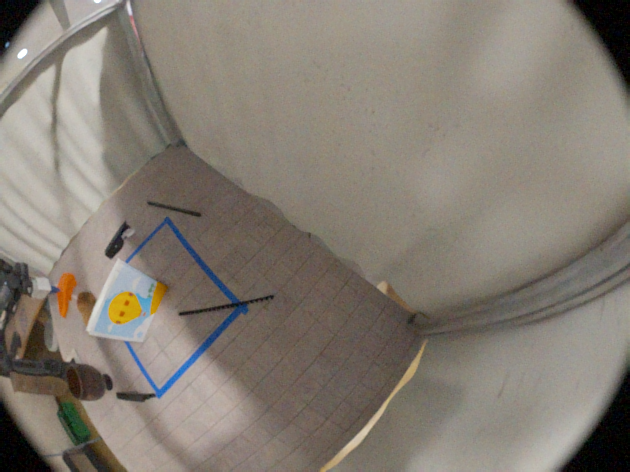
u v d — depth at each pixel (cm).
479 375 21.9
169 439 29.9
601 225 6.1
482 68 11.1
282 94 29.3
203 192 73.4
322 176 41.2
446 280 35.0
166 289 53.9
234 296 54.3
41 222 42.5
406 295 50.7
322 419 37.7
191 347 46.2
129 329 39.8
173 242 62.6
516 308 18.8
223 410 37.9
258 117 41.2
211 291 54.8
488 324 25.7
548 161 11.0
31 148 25.9
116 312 35.3
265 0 16.6
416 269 42.4
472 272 28.1
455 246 29.7
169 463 24.4
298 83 25.6
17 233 28.5
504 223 19.8
